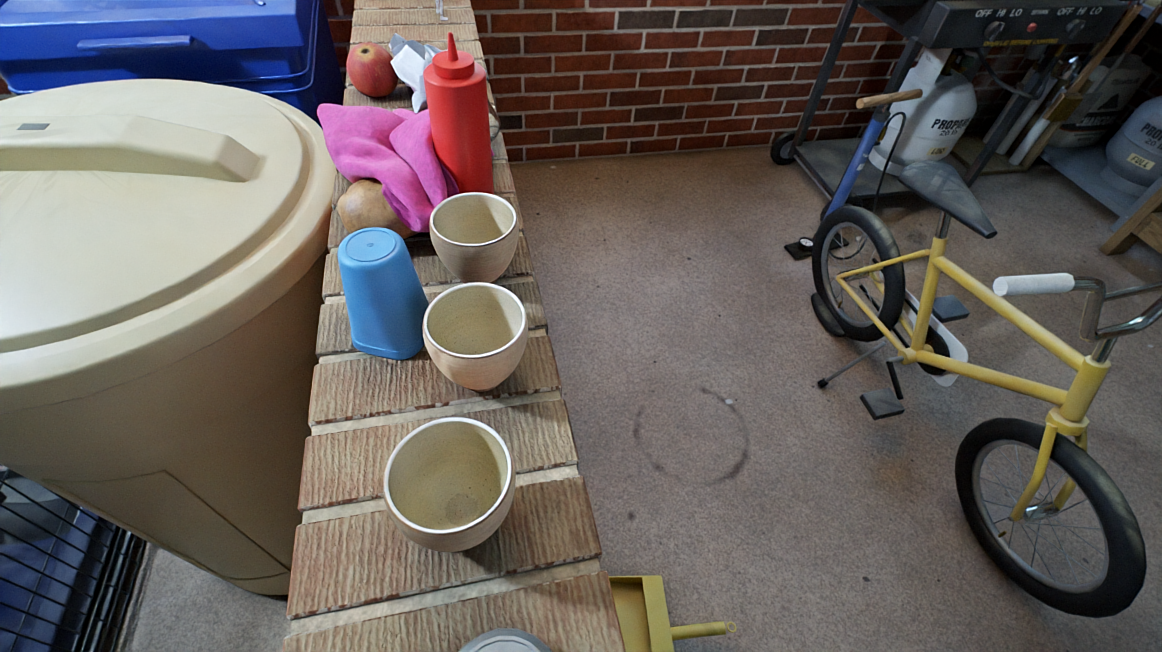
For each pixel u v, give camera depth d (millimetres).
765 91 2225
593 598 362
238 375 624
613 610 358
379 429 434
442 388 462
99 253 533
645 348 1639
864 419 1520
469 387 435
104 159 585
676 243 1963
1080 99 1832
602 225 2004
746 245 1978
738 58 2094
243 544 885
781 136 2240
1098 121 2340
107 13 831
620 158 2299
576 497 406
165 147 590
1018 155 2384
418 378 468
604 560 1233
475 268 493
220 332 557
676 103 2183
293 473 822
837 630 1167
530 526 390
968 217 1145
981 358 1691
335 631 341
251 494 789
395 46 751
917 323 1366
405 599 358
